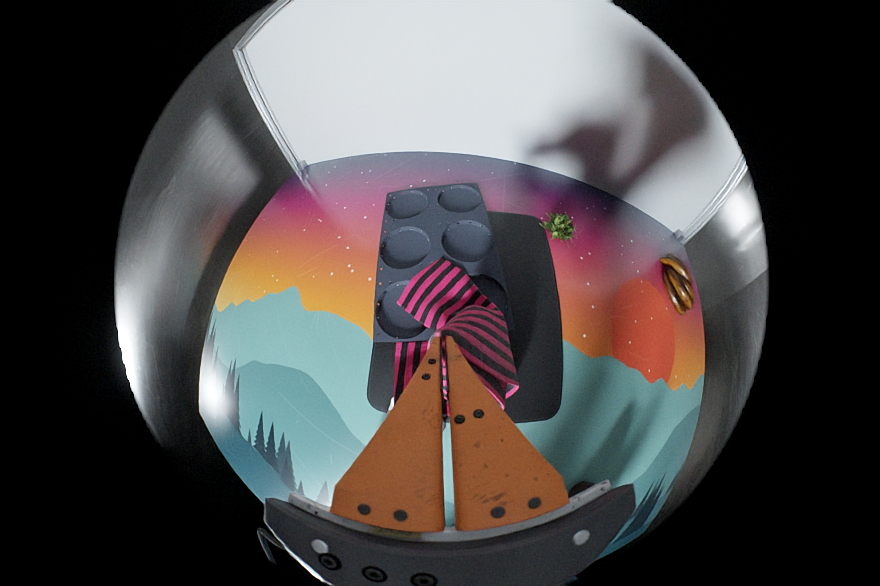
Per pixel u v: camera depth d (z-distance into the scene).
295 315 0.325
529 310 0.296
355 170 0.530
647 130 0.168
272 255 0.409
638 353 0.231
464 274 0.316
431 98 0.356
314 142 0.522
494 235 0.363
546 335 0.275
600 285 0.304
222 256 0.501
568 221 0.337
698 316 0.205
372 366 0.275
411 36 0.173
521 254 0.341
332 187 0.503
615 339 0.255
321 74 0.250
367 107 0.393
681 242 0.326
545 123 0.336
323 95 0.329
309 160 0.616
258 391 0.249
